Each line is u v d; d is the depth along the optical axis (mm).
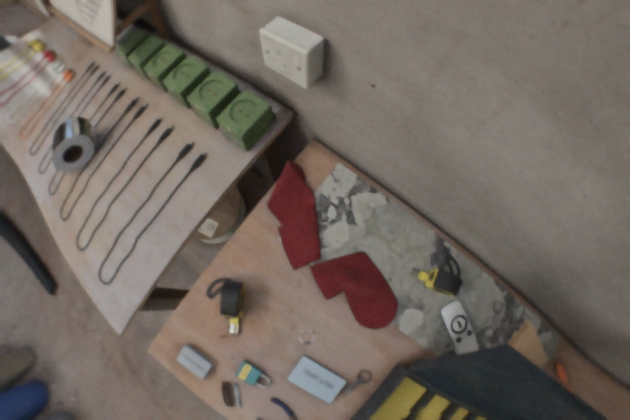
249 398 583
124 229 602
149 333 1360
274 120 662
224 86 608
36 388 1164
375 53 383
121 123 664
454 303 618
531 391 350
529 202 401
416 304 639
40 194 614
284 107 675
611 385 571
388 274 654
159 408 1251
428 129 445
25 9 945
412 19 294
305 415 577
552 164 310
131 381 1279
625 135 189
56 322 1314
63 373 1235
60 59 741
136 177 631
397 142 529
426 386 542
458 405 547
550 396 324
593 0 143
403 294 644
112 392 1242
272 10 422
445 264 661
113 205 614
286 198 679
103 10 460
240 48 584
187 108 668
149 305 707
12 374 1145
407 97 417
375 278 643
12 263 1384
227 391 572
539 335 616
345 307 637
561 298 508
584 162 255
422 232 677
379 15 319
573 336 572
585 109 206
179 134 656
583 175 270
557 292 507
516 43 221
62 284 1380
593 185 262
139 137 654
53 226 595
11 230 1374
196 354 585
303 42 409
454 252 667
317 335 622
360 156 664
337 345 617
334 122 614
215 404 575
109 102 681
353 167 709
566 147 269
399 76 392
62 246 584
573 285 439
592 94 188
